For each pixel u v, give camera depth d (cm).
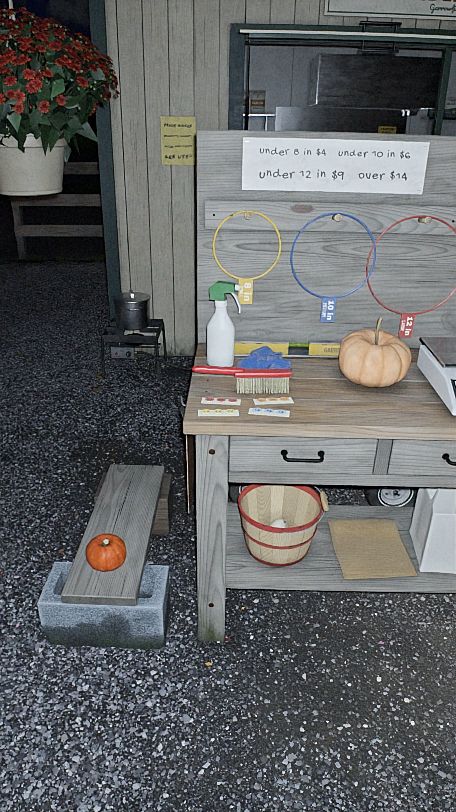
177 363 405.5
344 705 167.5
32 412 335.3
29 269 656.1
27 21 176.1
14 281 607.2
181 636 190.2
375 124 614.5
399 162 169.3
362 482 157.8
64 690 170.7
